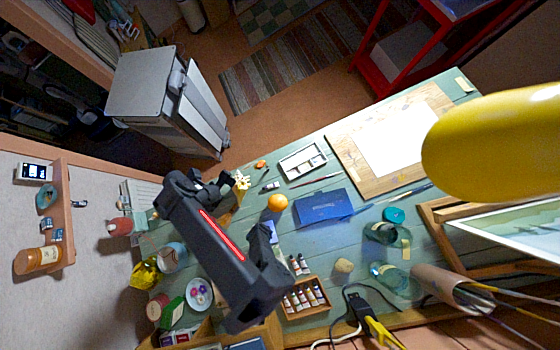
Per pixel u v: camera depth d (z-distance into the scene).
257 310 0.222
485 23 1.148
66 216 0.574
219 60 1.797
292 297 0.544
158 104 0.768
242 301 0.177
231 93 1.682
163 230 0.759
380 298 0.493
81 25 1.128
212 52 1.843
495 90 0.891
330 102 1.381
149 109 0.781
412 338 0.411
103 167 0.900
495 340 0.347
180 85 0.756
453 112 0.197
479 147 0.166
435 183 0.211
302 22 1.567
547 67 0.723
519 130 0.144
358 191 0.551
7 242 0.506
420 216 0.494
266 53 1.630
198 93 0.879
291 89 1.501
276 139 1.472
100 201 0.824
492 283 0.431
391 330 0.451
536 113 0.139
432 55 1.001
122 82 0.871
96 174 0.860
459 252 0.458
